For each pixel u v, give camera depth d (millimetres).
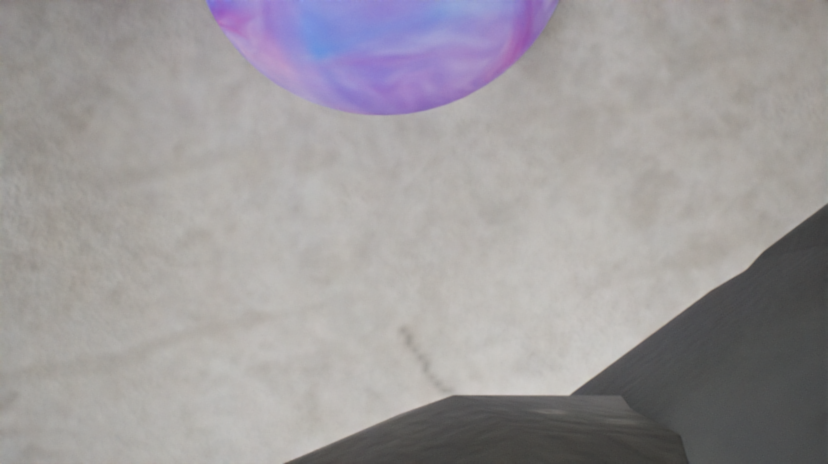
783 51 201
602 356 213
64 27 186
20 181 192
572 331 211
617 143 202
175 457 209
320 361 207
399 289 205
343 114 196
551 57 197
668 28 198
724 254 210
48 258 196
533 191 203
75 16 186
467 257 205
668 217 207
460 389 212
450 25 156
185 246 198
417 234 203
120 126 192
